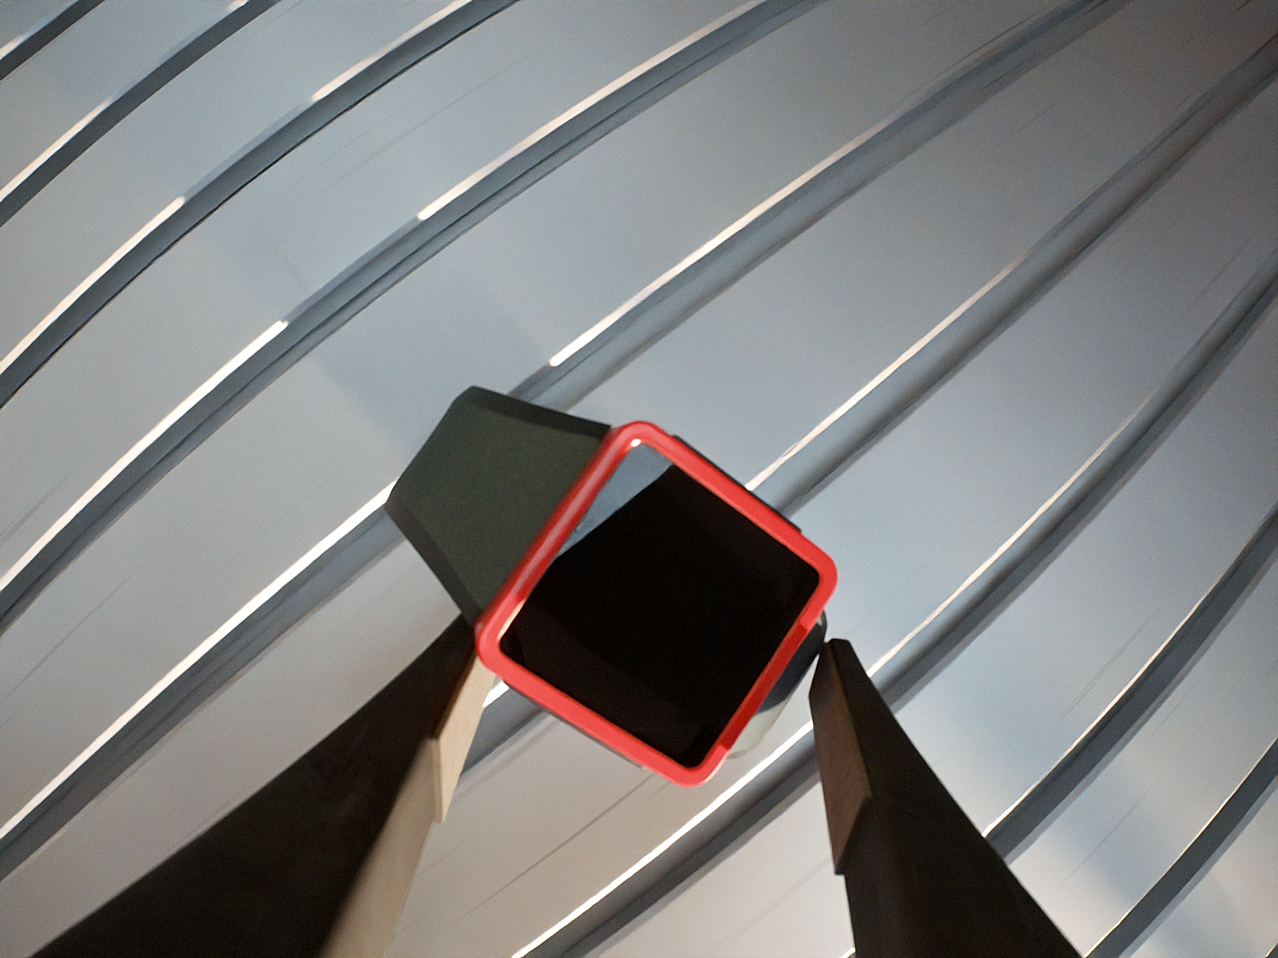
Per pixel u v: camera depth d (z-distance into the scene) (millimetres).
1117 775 158
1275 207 182
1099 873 155
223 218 165
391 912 79
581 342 166
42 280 161
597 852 151
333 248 165
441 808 97
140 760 149
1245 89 201
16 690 148
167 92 169
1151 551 166
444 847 150
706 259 175
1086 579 164
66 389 158
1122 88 183
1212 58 188
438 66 172
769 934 151
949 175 175
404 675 102
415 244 175
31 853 154
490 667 97
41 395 157
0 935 140
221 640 155
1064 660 161
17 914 141
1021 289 185
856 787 96
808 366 167
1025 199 176
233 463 158
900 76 178
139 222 164
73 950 52
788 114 175
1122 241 176
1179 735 160
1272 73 197
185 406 160
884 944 77
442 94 171
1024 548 176
